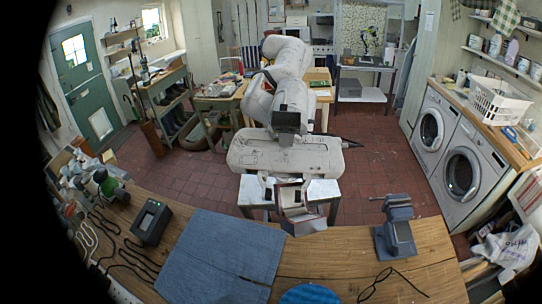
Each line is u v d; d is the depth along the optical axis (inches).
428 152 64.73
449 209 45.14
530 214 17.38
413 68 79.50
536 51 27.15
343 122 100.88
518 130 31.10
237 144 11.78
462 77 54.96
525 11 26.81
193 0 107.41
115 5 65.96
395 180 65.01
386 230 16.86
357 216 52.88
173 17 128.60
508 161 25.44
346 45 109.54
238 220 18.96
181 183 59.94
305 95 15.69
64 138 38.18
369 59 99.83
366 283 12.64
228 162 10.93
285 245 16.83
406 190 60.24
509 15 18.28
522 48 33.04
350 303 10.89
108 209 14.55
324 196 27.97
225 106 63.83
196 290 10.28
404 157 75.77
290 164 11.36
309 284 12.26
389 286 11.92
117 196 15.82
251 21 141.16
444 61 62.33
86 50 51.78
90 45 54.16
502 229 31.40
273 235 17.71
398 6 109.95
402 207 16.83
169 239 14.72
